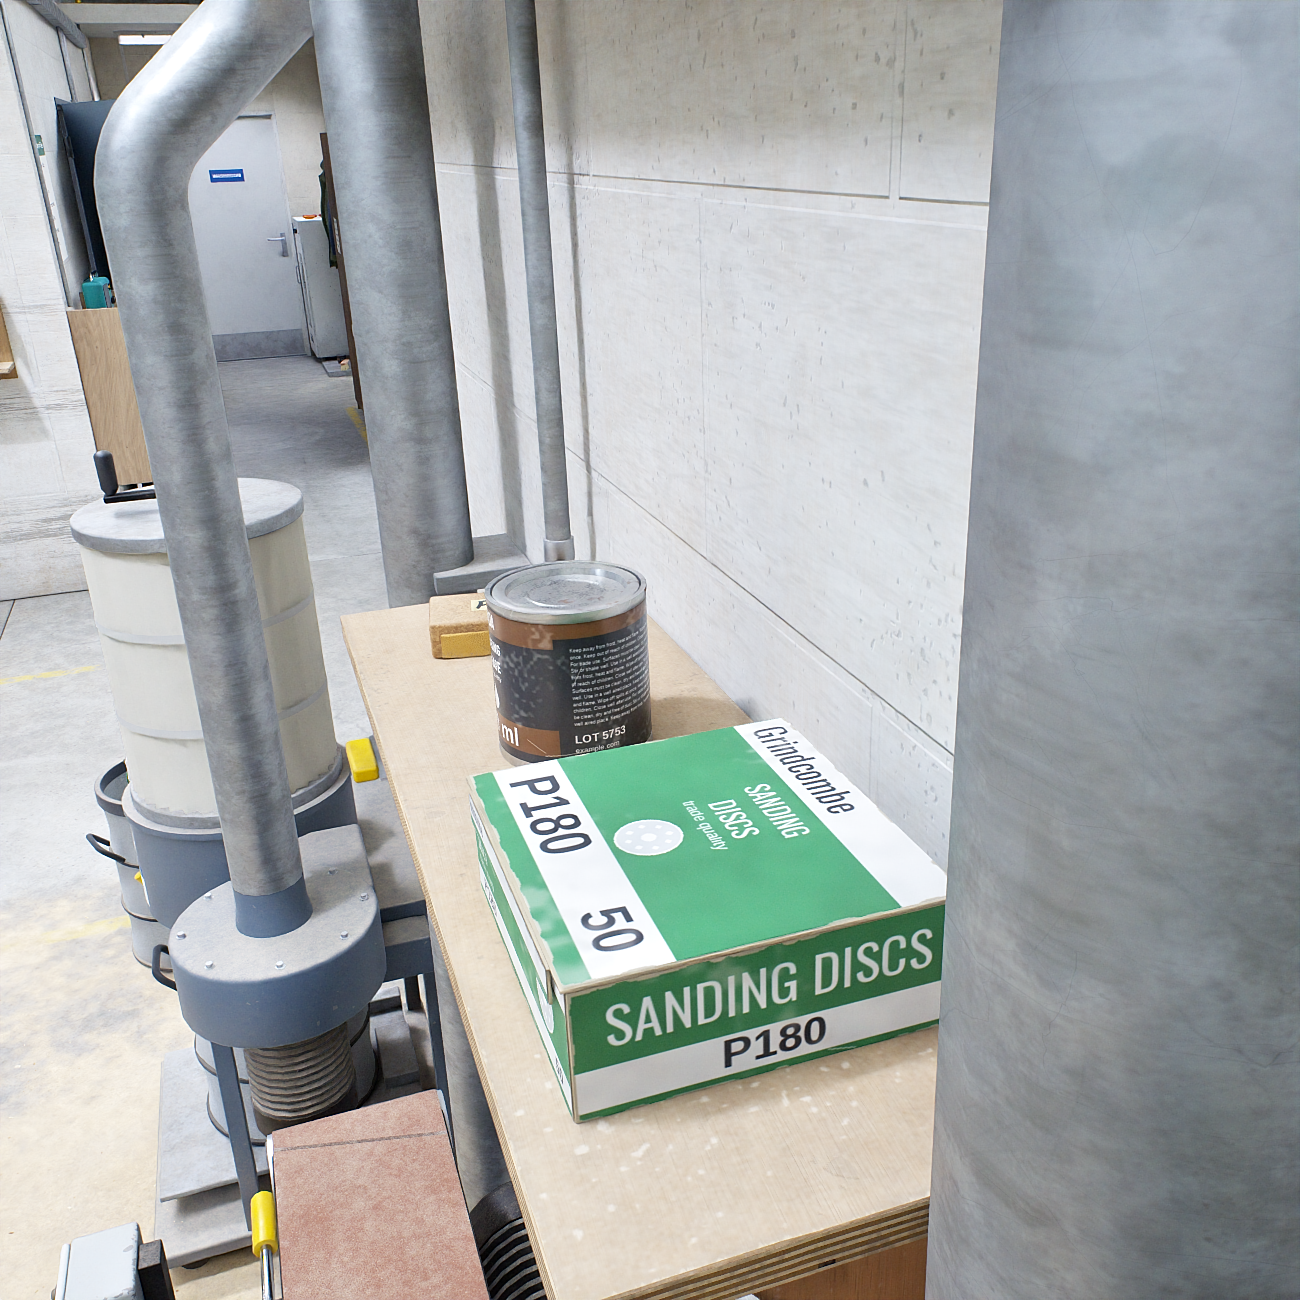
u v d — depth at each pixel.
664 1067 0.469
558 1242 0.417
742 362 0.707
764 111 0.631
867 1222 0.423
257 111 10.911
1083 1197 0.251
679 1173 0.442
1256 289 0.180
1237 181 0.177
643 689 0.725
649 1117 0.467
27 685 4.745
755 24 0.626
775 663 0.730
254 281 11.421
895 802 0.612
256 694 1.715
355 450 8.129
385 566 1.334
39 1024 2.911
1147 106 0.181
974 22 0.457
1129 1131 0.239
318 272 10.934
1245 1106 0.230
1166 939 0.221
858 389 0.582
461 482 1.305
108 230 1.478
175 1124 2.391
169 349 1.521
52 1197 2.436
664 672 0.847
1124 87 0.183
